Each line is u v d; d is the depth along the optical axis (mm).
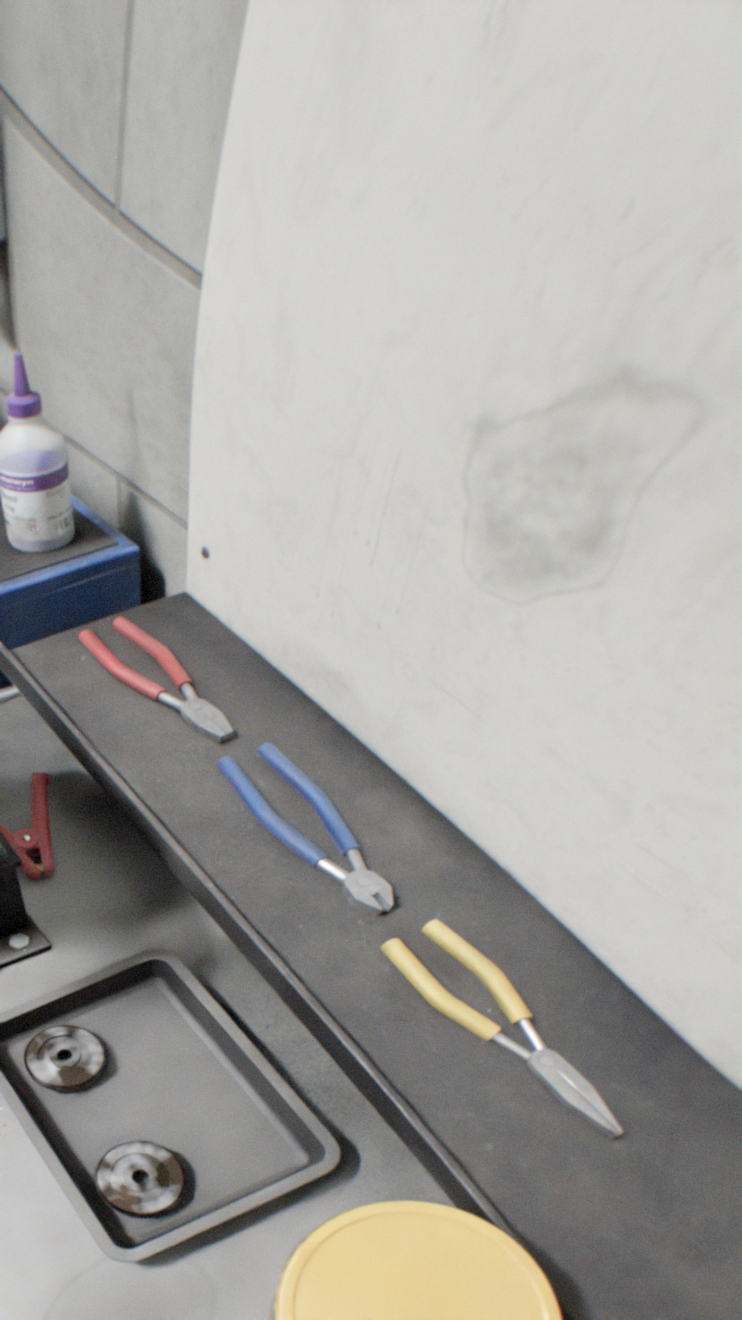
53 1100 633
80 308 763
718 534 387
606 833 516
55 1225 588
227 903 615
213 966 678
